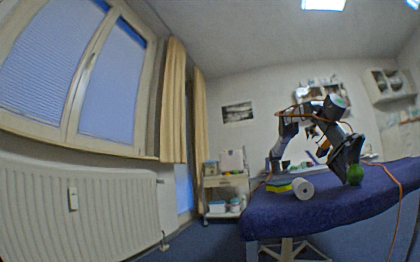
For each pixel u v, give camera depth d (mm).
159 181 1127
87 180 563
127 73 1224
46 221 261
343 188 274
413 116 1006
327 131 351
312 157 1632
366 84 1802
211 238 1250
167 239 1177
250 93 2632
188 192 1980
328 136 348
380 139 1580
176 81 1623
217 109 2766
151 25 1547
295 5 1293
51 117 519
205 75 2838
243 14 1527
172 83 1535
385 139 1437
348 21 1267
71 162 571
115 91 1072
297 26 1635
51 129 509
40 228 210
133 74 1302
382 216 575
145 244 794
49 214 291
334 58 2198
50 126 506
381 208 159
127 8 1154
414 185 107
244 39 1969
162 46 1724
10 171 154
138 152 1239
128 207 783
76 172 511
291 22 1582
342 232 739
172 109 1458
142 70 1427
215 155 2564
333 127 336
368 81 1717
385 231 385
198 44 2024
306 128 1247
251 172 2299
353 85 1978
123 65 1171
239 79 2773
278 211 280
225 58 2387
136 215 822
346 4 1001
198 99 2265
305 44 1974
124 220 715
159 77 1597
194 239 1235
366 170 350
